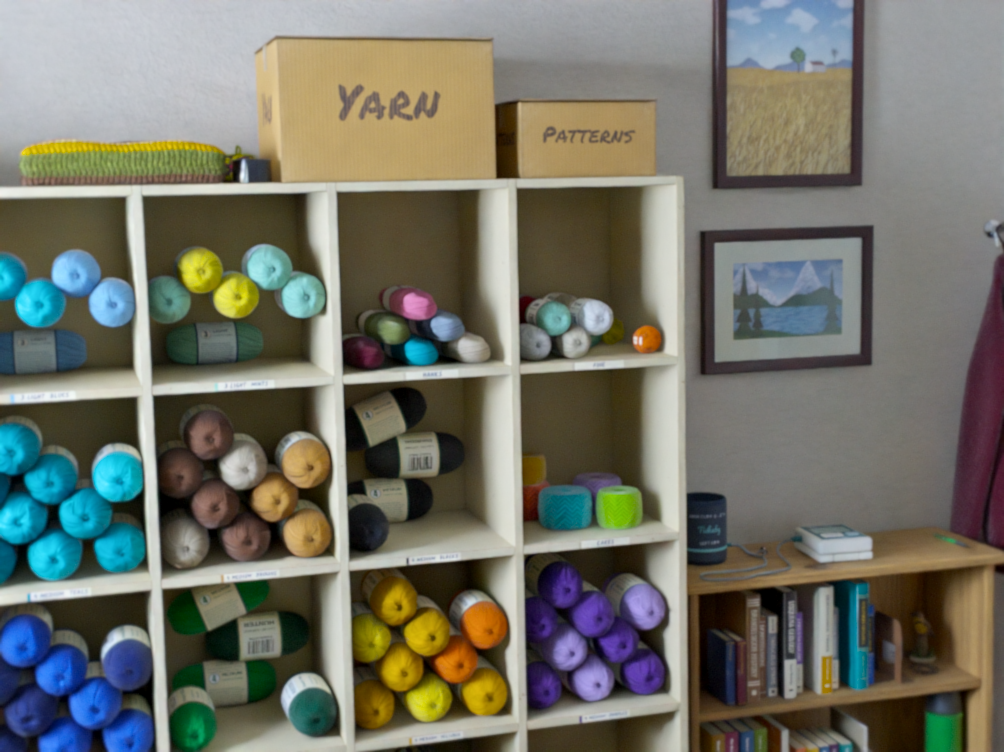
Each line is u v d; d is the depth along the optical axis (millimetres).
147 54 2831
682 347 2803
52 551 2532
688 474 3257
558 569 2844
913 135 3323
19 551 2804
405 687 2742
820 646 3130
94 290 2543
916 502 3431
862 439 3372
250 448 2645
